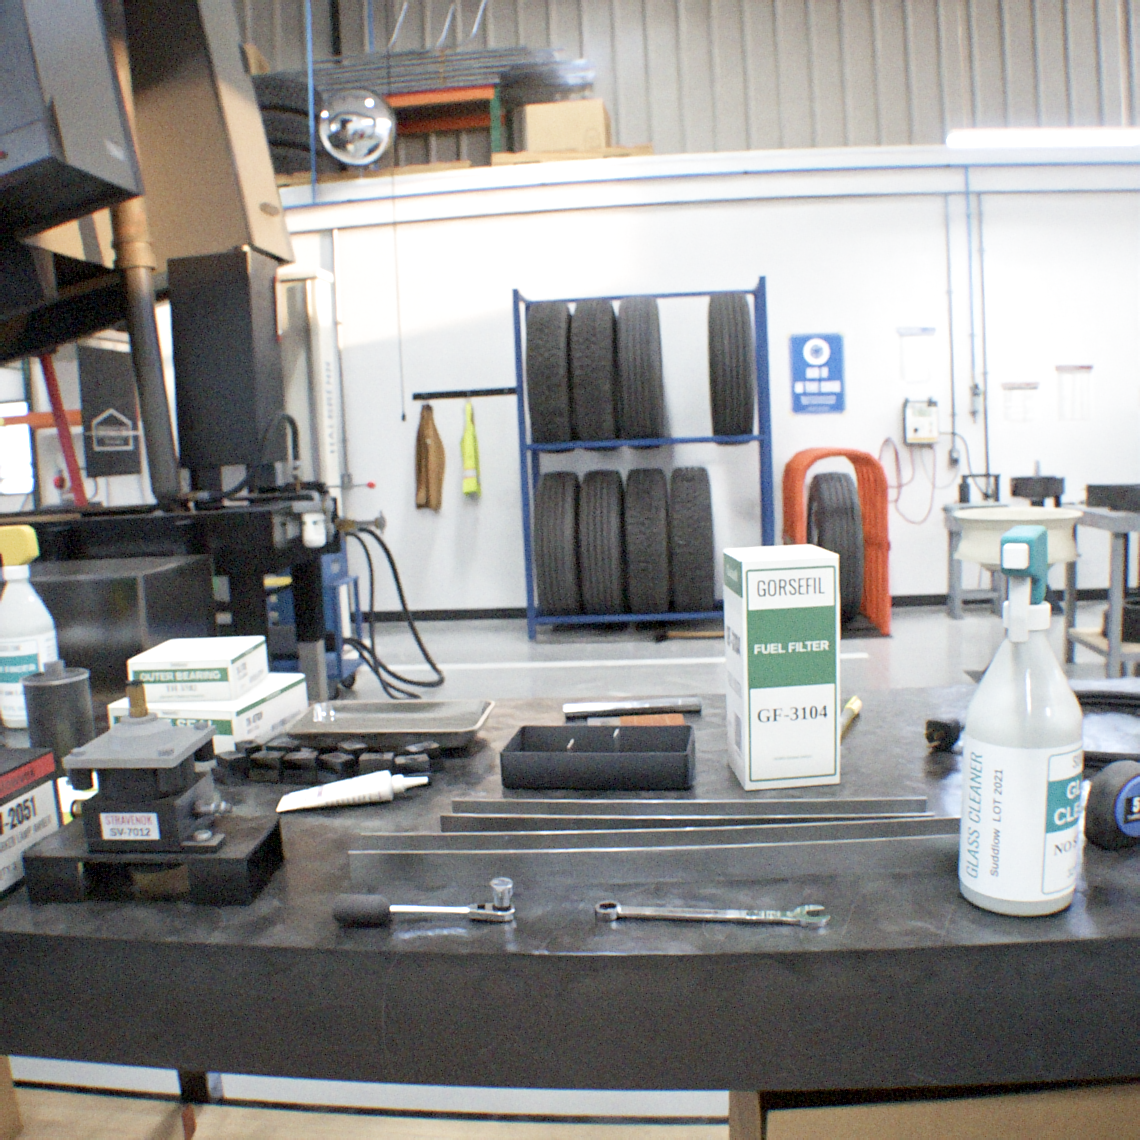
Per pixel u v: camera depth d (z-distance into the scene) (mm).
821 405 7597
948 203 7314
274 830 908
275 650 5684
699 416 7693
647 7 9266
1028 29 8987
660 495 6877
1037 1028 705
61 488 9432
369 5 9170
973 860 751
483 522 7948
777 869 833
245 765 1149
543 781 1084
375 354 7857
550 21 9364
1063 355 7376
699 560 6786
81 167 3536
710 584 6842
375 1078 759
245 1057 767
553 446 6972
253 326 4727
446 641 7243
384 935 763
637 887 833
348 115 7434
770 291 7524
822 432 7623
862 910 765
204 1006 765
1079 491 7493
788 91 9280
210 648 1332
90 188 3841
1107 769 854
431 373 7836
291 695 1374
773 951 712
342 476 7955
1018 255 7313
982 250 7310
